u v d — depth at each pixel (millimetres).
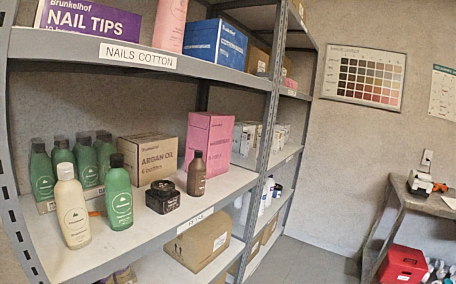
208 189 752
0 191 175
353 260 1537
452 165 1040
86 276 306
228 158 927
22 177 473
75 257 329
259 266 1495
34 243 316
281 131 1317
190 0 898
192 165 662
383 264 1090
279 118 1875
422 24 1048
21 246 199
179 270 814
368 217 1488
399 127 1299
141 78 802
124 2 639
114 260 363
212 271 836
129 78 755
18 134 449
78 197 347
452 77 972
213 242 864
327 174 1676
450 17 864
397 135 1314
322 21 1527
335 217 1659
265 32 1334
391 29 1216
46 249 317
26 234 208
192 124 821
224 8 994
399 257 1025
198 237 790
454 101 990
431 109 1124
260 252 1537
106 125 718
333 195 1659
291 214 1902
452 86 985
